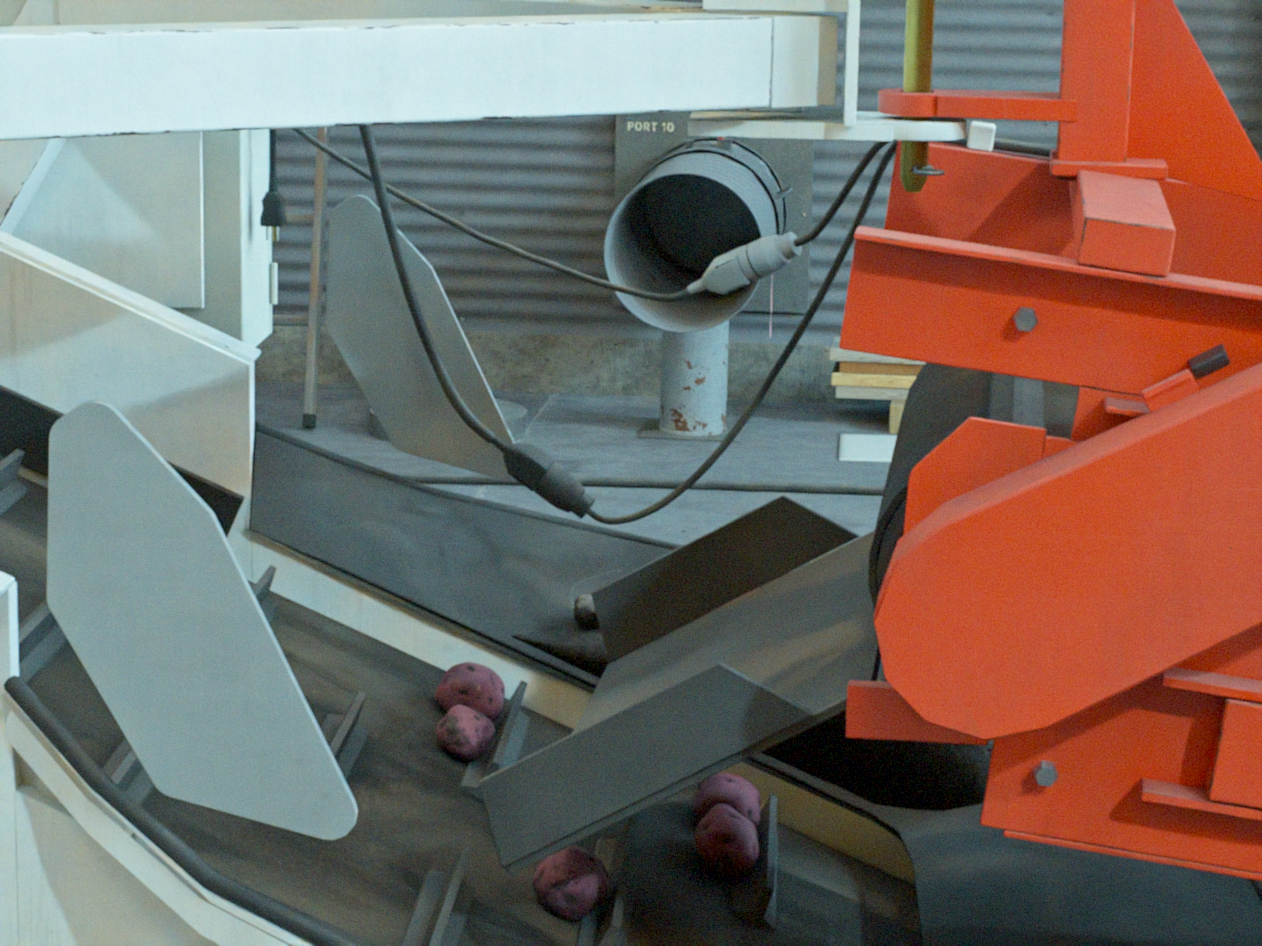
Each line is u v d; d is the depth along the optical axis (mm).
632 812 2443
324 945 2072
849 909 3065
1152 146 2579
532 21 2391
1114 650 2194
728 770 3243
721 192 9453
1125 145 2547
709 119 2563
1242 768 2291
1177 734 2331
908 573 2203
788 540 3025
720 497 7960
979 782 3224
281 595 3207
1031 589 2193
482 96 2369
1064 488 2174
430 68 2337
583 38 2413
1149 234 2218
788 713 2399
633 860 2899
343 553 3211
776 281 9253
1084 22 2530
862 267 2288
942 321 2288
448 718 2956
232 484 3208
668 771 2423
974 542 2191
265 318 3566
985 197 2954
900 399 8920
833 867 3169
